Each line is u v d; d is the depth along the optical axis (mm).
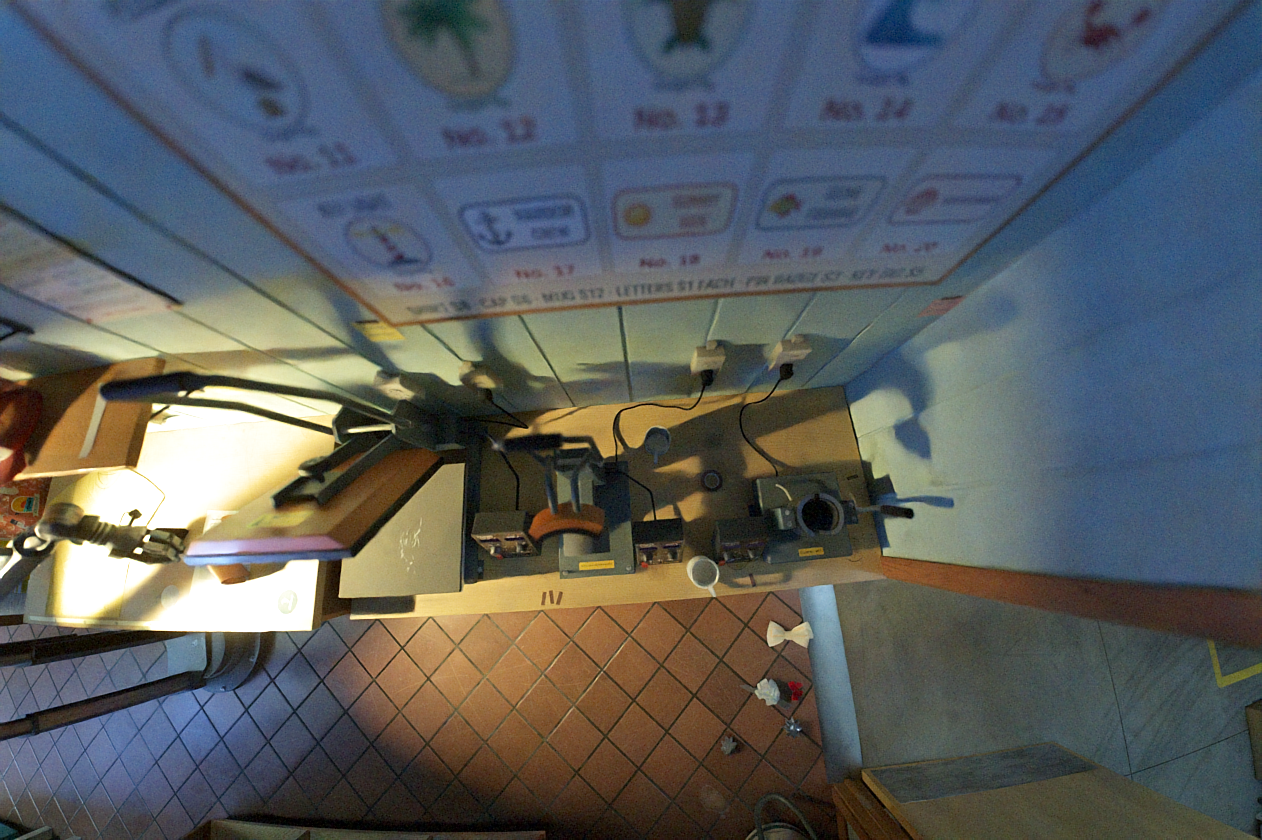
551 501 746
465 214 455
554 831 1501
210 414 1053
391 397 969
